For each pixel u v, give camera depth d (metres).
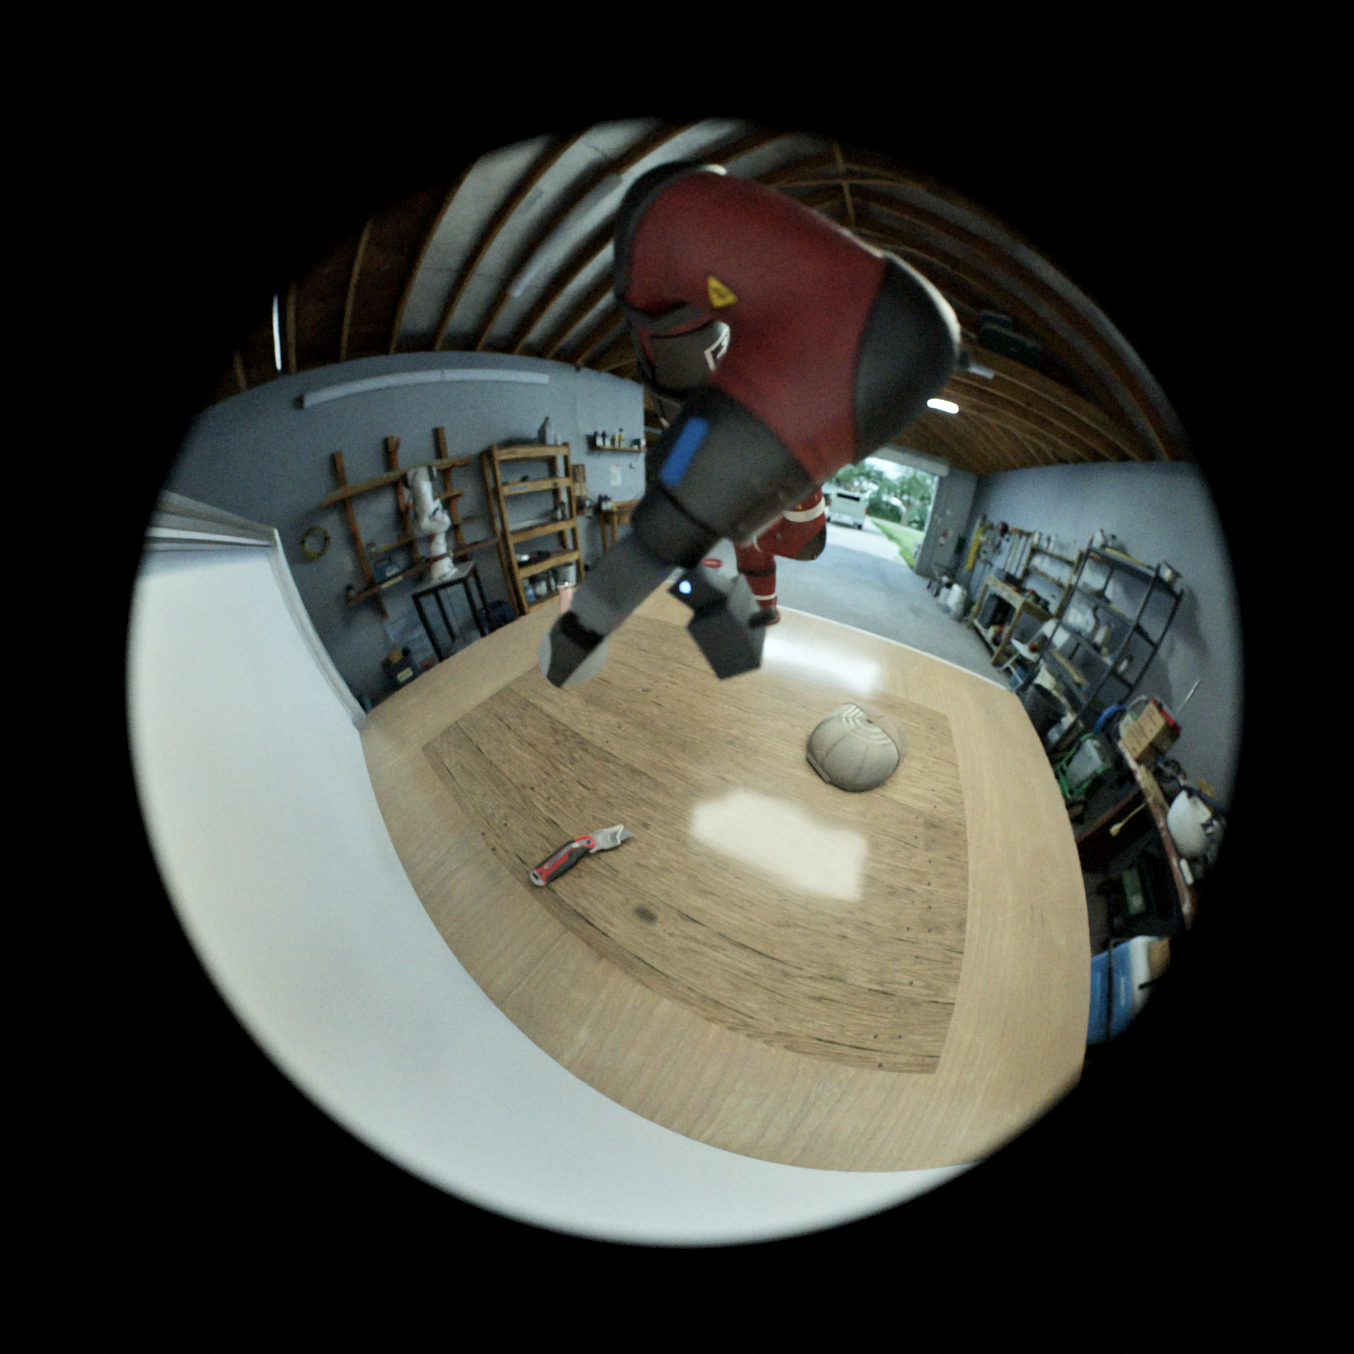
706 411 0.092
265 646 0.148
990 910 0.223
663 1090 0.121
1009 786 0.397
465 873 0.310
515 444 1.978
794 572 4.146
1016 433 1.361
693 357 0.148
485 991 0.186
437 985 0.132
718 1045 0.170
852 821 0.402
